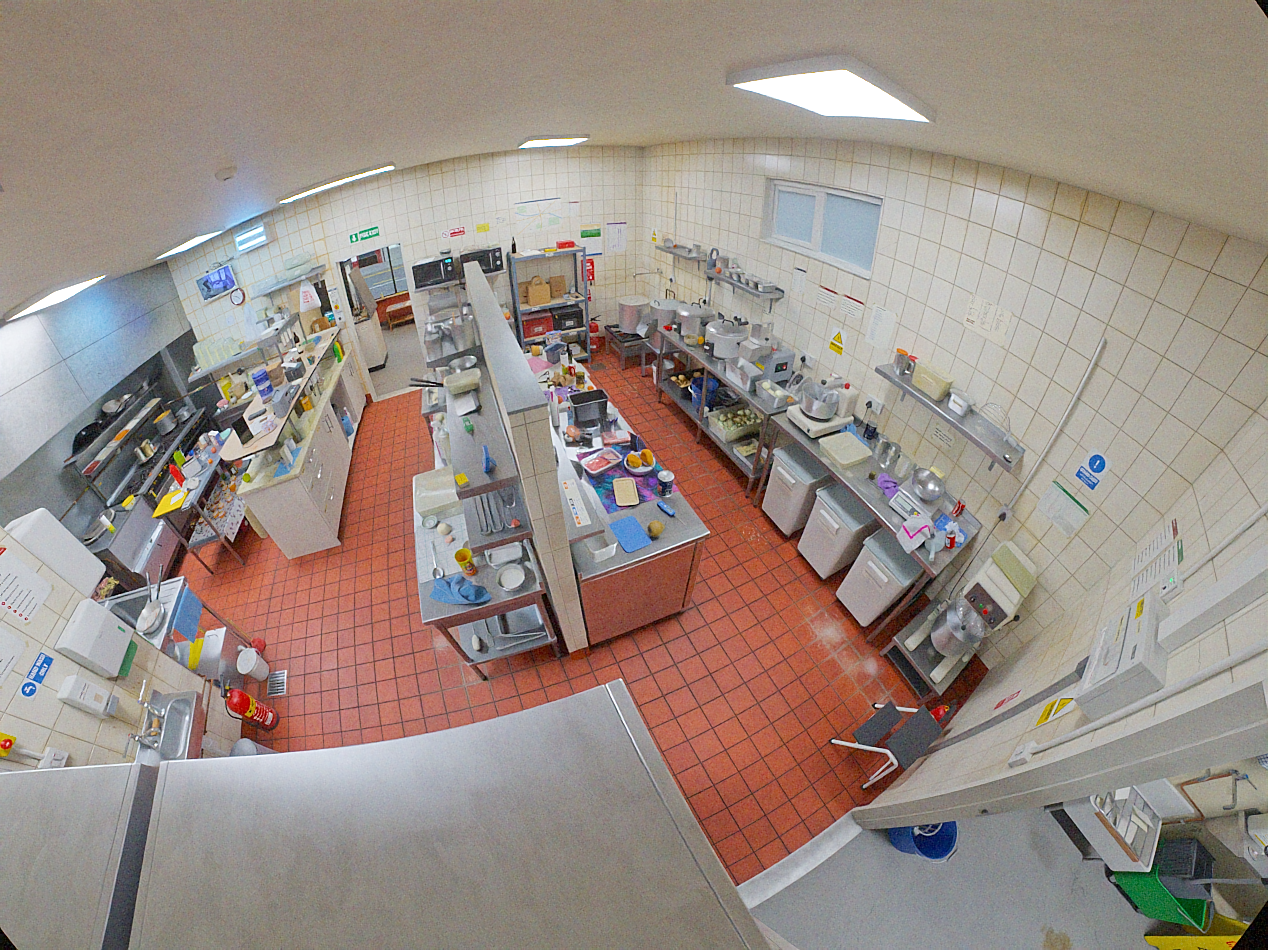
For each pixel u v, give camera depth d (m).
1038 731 0.646
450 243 4.026
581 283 5.064
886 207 1.817
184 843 0.132
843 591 2.366
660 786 0.298
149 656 0.921
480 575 1.755
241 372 3.413
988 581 1.379
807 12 0.443
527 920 0.182
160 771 0.176
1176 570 0.429
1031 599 1.435
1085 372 1.002
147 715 0.752
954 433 1.902
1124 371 0.803
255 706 1.451
